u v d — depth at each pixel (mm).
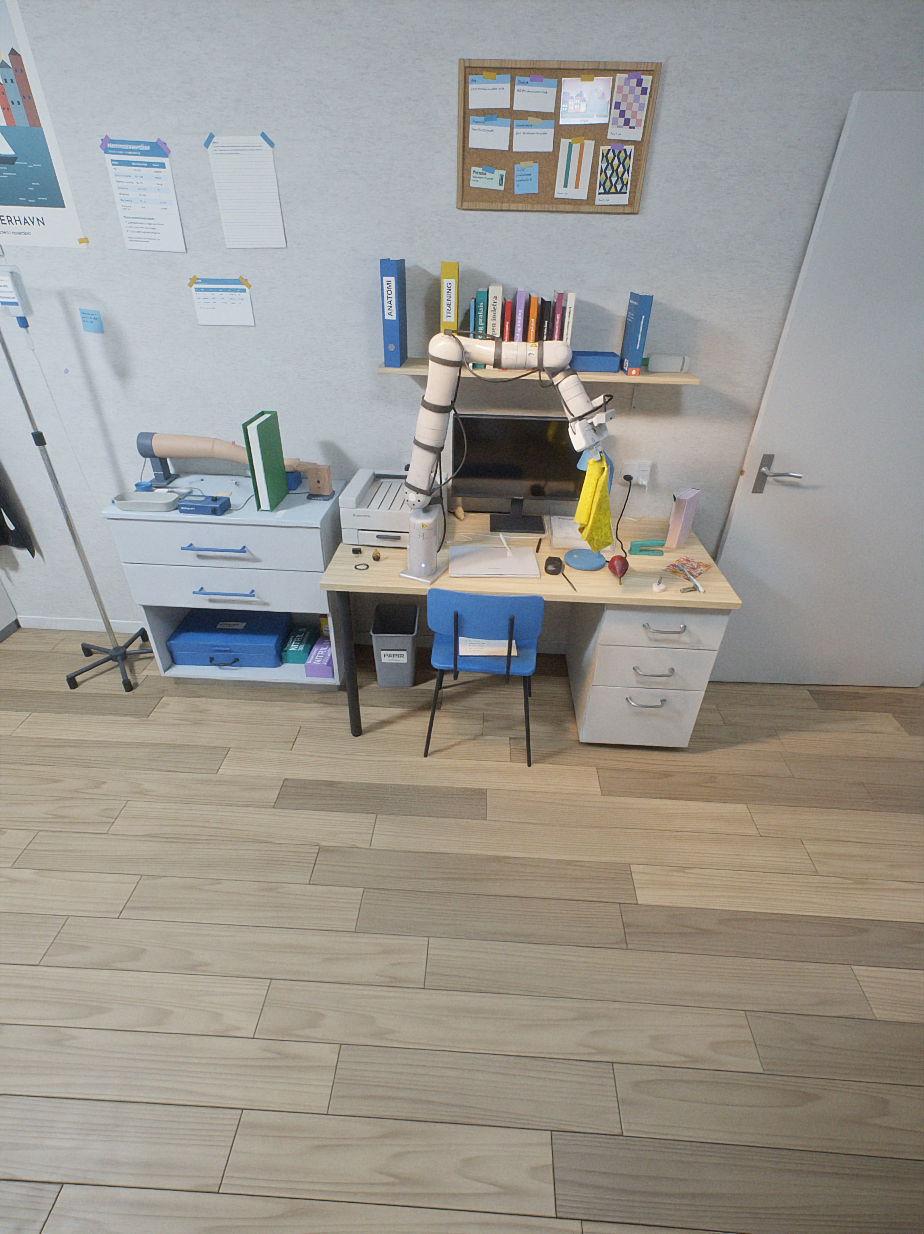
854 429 2102
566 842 1980
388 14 1709
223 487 2358
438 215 1960
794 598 2484
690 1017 1541
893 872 1920
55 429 2418
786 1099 1400
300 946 1667
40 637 2904
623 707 2210
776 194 1889
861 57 1712
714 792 2181
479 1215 1220
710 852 1963
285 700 2553
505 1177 1270
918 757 2364
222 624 2651
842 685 2746
